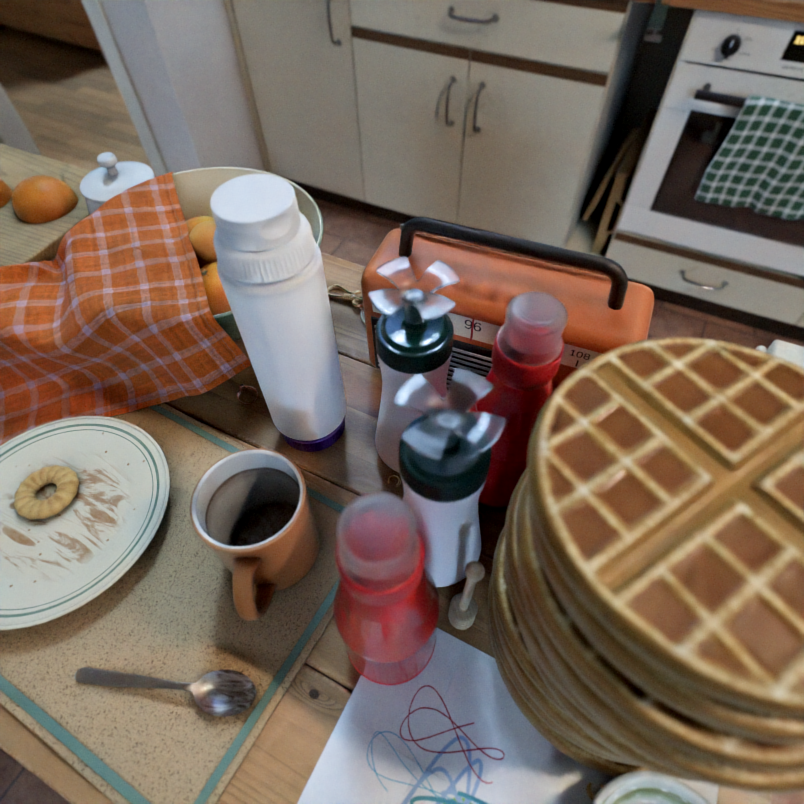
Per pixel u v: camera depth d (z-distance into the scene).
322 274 0.374
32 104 2.866
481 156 1.773
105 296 0.494
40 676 0.399
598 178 2.113
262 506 0.462
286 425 0.473
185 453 0.509
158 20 1.621
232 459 0.398
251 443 0.520
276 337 0.379
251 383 0.562
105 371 0.547
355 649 0.316
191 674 0.397
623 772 0.347
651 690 0.216
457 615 0.397
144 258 0.530
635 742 0.235
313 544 0.422
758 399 0.268
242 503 0.443
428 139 1.817
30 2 3.087
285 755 0.370
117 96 2.912
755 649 0.202
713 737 0.215
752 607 0.210
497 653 0.391
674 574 0.217
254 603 0.359
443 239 0.477
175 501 0.479
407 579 0.253
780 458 0.250
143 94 1.829
